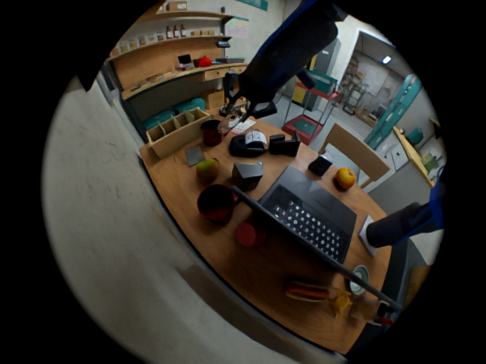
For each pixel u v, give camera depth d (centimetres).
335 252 26.6
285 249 29.1
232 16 77.2
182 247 24.7
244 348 7.0
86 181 6.9
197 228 30.9
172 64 107.4
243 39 138.2
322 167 39.7
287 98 274.1
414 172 42.4
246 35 133.1
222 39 118.0
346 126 231.0
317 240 28.6
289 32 7.7
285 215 32.3
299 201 34.9
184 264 18.4
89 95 11.0
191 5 47.5
